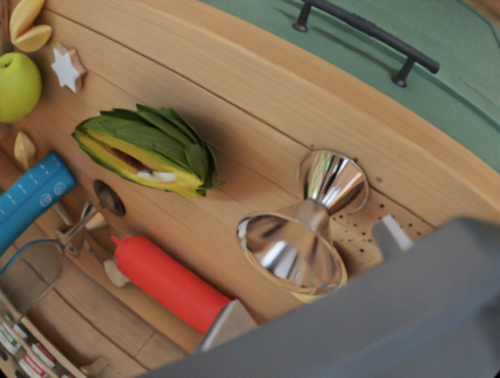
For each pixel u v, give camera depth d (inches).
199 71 9.08
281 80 7.98
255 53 7.96
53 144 17.42
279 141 9.16
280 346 2.32
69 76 11.80
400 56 11.69
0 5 12.56
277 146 9.31
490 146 10.12
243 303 16.52
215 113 9.74
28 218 16.02
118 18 9.31
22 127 18.99
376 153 7.83
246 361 2.38
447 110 10.63
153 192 14.36
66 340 19.20
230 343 2.77
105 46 10.36
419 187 7.72
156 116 9.17
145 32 9.15
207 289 16.28
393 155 7.61
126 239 16.88
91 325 20.42
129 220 17.57
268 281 13.94
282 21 11.54
